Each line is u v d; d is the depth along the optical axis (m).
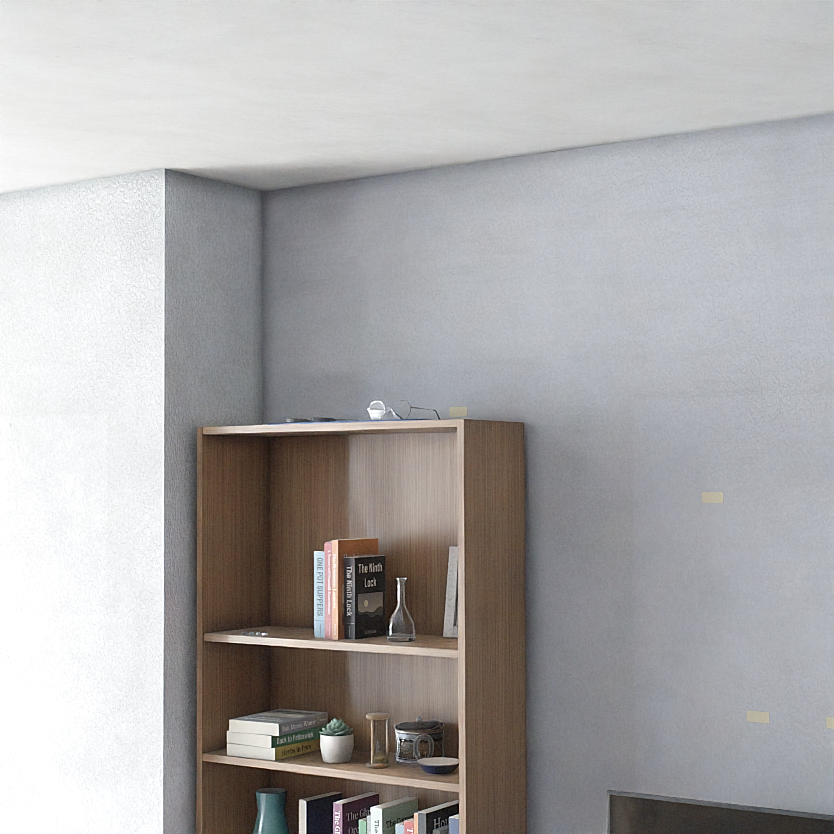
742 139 3.528
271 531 4.209
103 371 4.073
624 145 3.691
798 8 2.660
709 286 3.561
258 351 4.264
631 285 3.669
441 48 2.895
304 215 4.213
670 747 3.576
